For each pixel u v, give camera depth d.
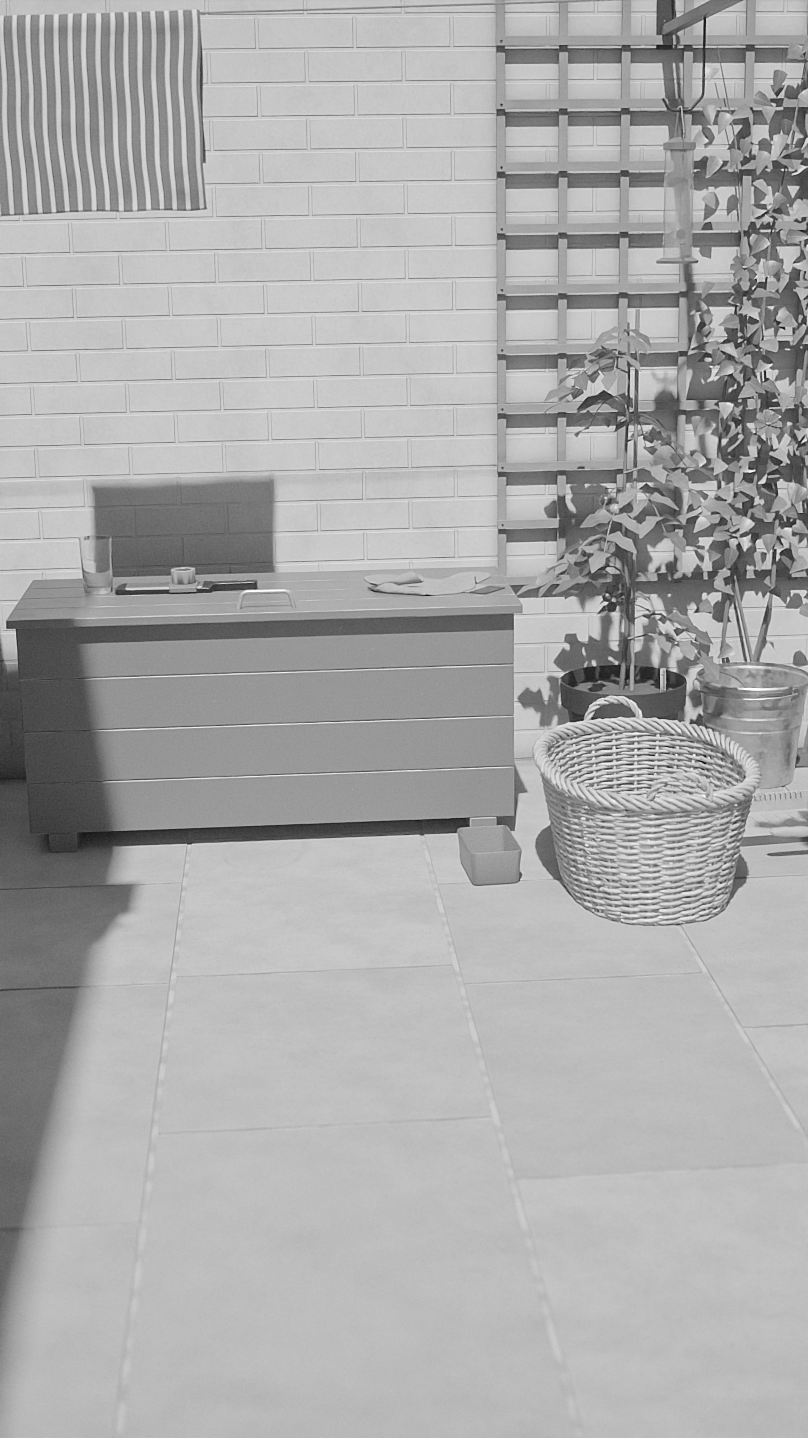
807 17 4.226
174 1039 3.055
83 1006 3.192
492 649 3.947
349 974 3.313
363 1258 2.391
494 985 3.257
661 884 3.482
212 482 4.399
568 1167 2.618
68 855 3.976
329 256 4.283
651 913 3.505
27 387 4.306
